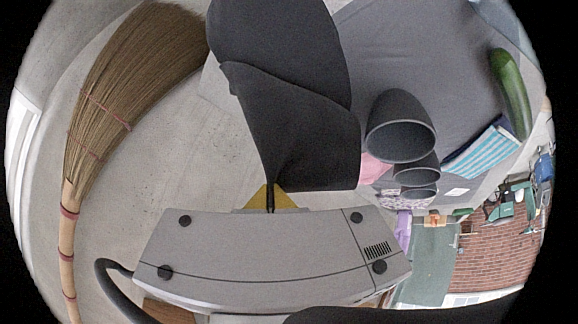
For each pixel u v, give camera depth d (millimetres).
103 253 123
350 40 122
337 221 62
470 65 60
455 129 142
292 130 132
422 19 63
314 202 442
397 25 84
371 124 144
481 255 667
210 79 235
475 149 123
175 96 262
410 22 73
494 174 136
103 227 140
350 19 101
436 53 82
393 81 142
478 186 209
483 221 913
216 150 303
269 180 112
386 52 115
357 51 130
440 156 209
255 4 108
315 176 117
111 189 167
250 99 127
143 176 211
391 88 152
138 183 203
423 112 108
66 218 64
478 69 54
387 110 128
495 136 76
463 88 88
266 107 125
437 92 118
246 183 331
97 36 117
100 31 118
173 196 240
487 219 747
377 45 113
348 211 67
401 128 176
